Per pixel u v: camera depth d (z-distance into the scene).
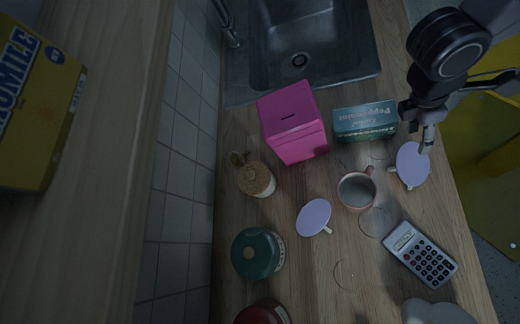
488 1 0.250
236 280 0.634
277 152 0.586
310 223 0.561
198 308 0.593
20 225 0.227
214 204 0.725
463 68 0.277
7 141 0.205
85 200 0.210
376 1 0.753
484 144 1.310
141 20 0.267
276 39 1.068
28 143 0.217
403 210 0.555
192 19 0.749
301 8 1.020
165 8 0.277
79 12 0.320
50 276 0.196
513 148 1.030
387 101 0.567
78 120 0.249
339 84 0.706
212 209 0.712
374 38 0.714
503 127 1.306
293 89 0.538
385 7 0.736
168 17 0.279
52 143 0.234
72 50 0.296
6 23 0.210
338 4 0.996
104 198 0.203
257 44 0.959
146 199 0.214
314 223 0.558
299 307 0.566
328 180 0.634
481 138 1.323
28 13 0.351
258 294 0.605
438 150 0.569
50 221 0.216
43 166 0.227
